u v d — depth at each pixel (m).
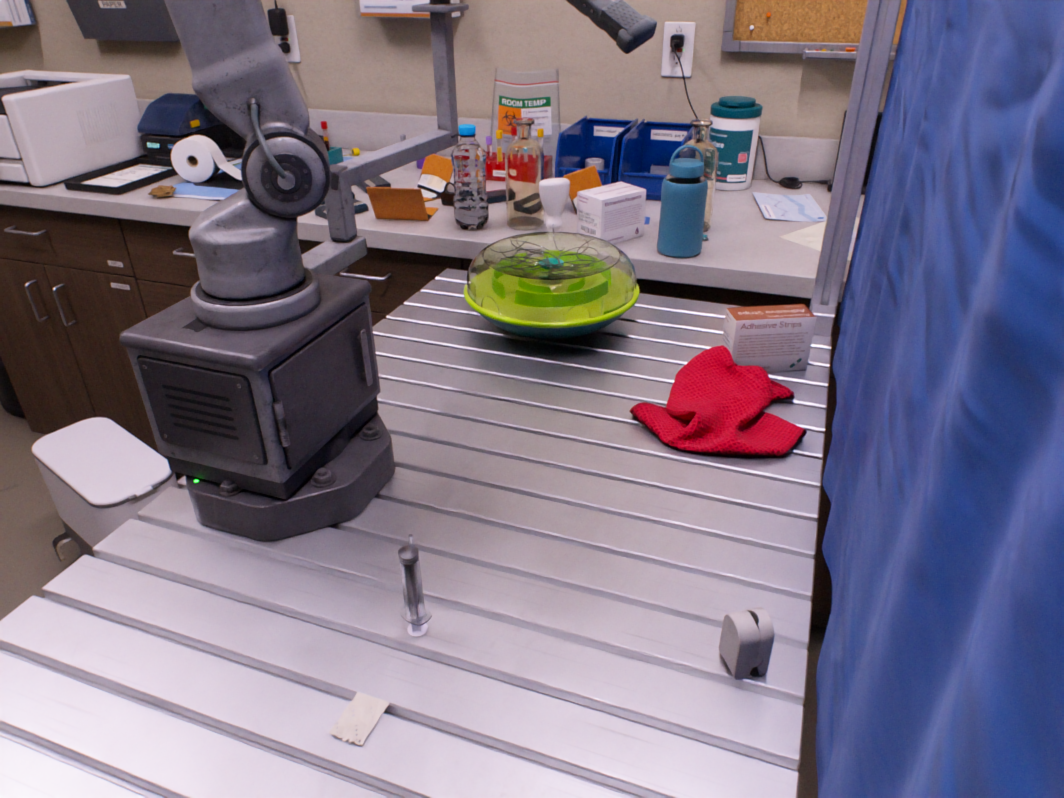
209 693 0.637
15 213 1.885
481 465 0.912
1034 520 0.206
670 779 0.567
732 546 0.785
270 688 0.641
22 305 2.045
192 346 0.712
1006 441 0.263
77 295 1.954
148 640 0.687
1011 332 0.259
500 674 0.655
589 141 1.899
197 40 0.643
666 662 0.664
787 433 0.940
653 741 0.594
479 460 0.921
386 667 0.658
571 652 0.670
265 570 0.762
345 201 0.933
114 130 1.979
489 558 0.774
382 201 1.550
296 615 0.720
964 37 0.491
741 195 1.711
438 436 0.967
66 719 0.617
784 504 0.843
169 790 0.565
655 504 0.845
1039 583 0.191
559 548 0.785
